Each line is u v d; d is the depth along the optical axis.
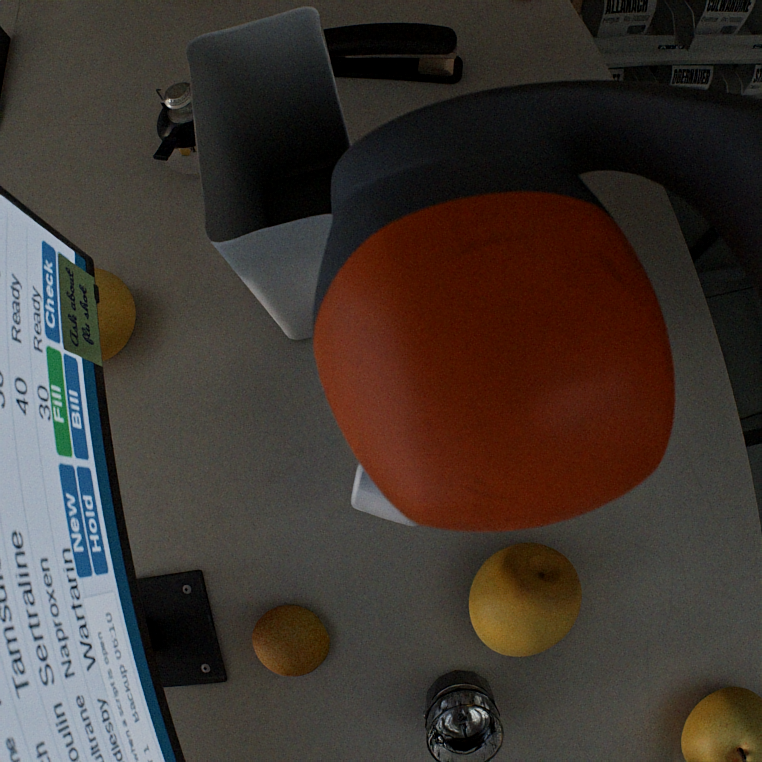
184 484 0.548
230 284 0.578
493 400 0.177
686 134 0.192
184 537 0.540
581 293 0.184
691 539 0.496
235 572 0.530
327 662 0.509
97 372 0.385
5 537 0.245
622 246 0.204
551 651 0.493
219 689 0.512
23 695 0.217
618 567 0.500
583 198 0.214
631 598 0.493
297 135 0.528
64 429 0.325
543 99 0.210
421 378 0.184
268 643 0.483
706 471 0.505
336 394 0.221
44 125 0.642
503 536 0.515
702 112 0.183
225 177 0.428
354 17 0.624
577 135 0.220
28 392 0.295
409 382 0.186
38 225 0.333
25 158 0.636
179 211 0.598
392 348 0.192
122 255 0.595
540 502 0.185
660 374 0.185
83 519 0.322
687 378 0.522
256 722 0.504
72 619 0.280
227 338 0.569
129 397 0.568
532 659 0.493
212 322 0.573
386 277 0.201
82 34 0.667
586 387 0.176
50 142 0.635
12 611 0.232
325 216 0.345
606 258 0.194
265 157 0.554
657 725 0.467
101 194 0.612
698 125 0.187
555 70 0.589
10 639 0.223
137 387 0.569
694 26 1.048
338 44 0.563
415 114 0.222
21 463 0.274
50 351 0.327
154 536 0.543
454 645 0.502
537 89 0.209
